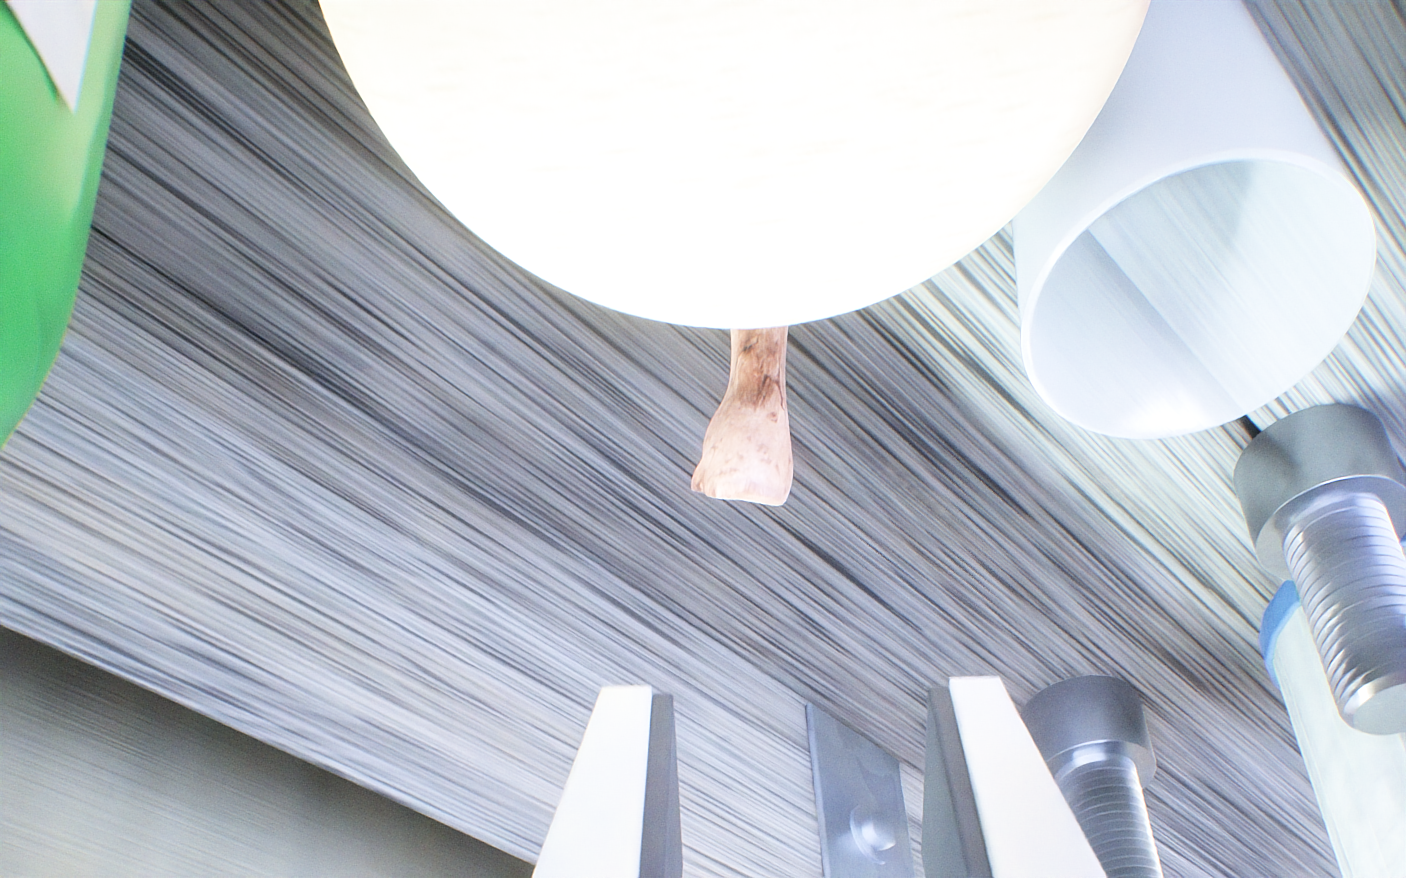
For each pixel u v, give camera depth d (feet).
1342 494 1.053
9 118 0.328
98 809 0.994
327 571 0.914
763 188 0.678
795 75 0.639
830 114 0.654
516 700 0.994
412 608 0.956
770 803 1.171
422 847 1.180
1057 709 1.286
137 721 1.038
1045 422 1.067
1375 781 1.106
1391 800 1.090
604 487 1.081
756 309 0.733
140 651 0.835
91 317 0.864
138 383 0.868
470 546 1.026
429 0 0.611
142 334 0.887
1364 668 0.990
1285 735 1.390
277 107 0.851
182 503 0.853
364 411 1.004
